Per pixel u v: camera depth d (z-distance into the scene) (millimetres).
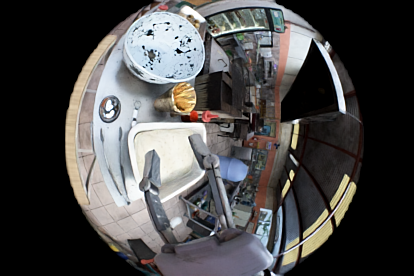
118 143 185
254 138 5289
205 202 1968
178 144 370
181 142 382
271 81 3527
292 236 851
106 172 138
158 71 241
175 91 272
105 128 138
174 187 322
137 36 76
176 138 358
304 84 1011
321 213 459
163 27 116
